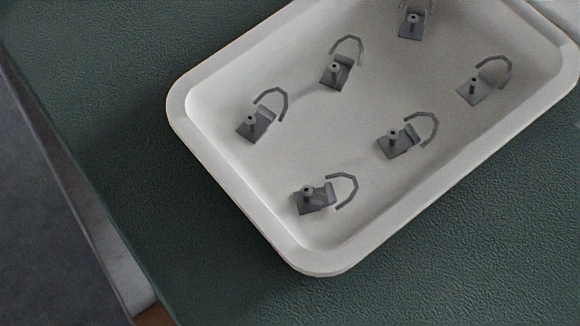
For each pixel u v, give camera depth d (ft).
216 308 1.241
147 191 1.339
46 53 1.477
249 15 1.502
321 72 1.421
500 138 1.279
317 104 1.391
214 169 1.270
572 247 1.268
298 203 1.301
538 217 1.294
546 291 1.237
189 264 1.276
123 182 1.348
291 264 1.198
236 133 1.369
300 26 1.422
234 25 1.492
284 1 1.515
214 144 1.350
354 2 1.471
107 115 1.410
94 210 2.940
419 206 1.229
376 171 1.327
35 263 4.407
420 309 1.230
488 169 1.337
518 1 1.404
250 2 1.516
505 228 1.287
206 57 1.461
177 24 1.498
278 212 1.294
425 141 1.335
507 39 1.427
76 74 1.453
